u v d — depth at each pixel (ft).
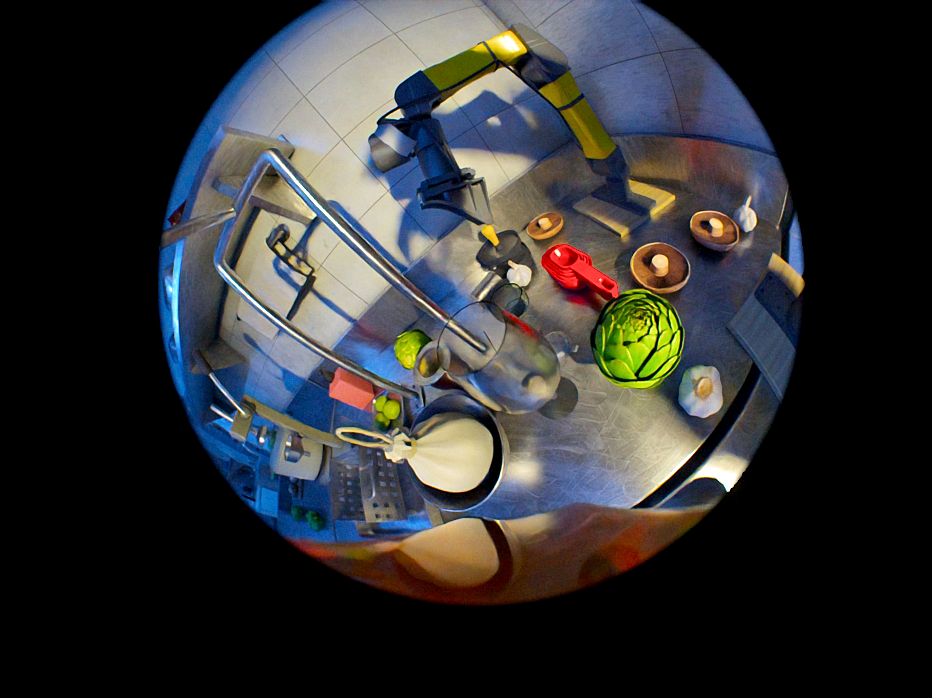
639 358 0.433
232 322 1.171
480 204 0.982
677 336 0.388
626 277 0.999
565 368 0.910
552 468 0.597
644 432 0.483
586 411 0.704
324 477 1.100
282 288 1.194
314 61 0.571
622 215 1.249
